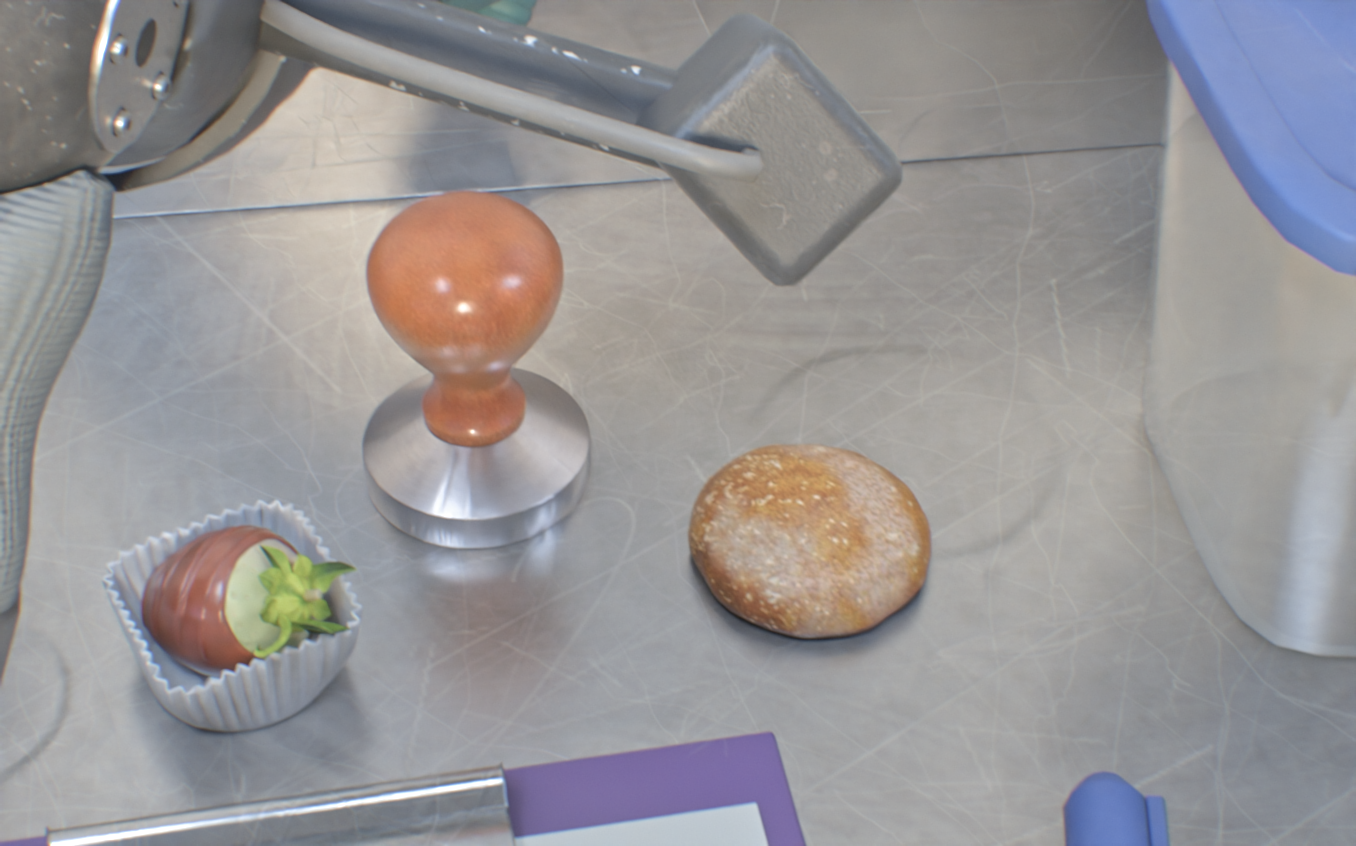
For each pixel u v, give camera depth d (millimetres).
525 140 734
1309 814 576
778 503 623
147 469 660
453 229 603
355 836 560
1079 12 726
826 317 704
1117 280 715
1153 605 624
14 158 286
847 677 607
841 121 311
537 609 624
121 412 677
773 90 308
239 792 582
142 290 714
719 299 710
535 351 694
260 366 690
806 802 579
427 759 589
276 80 348
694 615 622
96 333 700
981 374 687
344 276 718
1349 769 586
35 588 629
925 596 626
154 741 593
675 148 300
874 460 662
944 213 738
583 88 325
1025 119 749
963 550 638
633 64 324
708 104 308
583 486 651
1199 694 603
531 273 603
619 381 685
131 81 297
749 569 614
